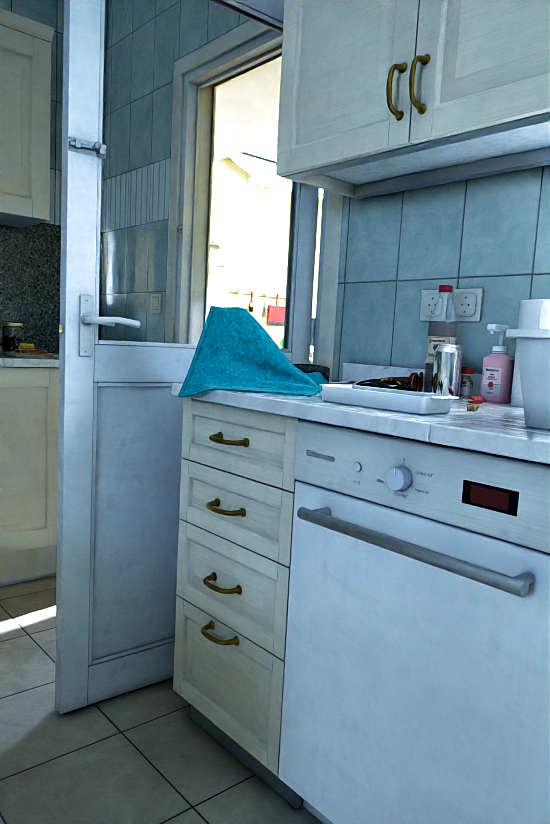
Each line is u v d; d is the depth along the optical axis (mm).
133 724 1658
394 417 1028
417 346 1737
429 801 1034
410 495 1035
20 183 2535
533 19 1124
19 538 2457
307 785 1257
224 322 1472
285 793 1413
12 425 2387
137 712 1712
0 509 2396
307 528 1229
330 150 1504
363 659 1132
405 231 1753
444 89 1272
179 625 1611
